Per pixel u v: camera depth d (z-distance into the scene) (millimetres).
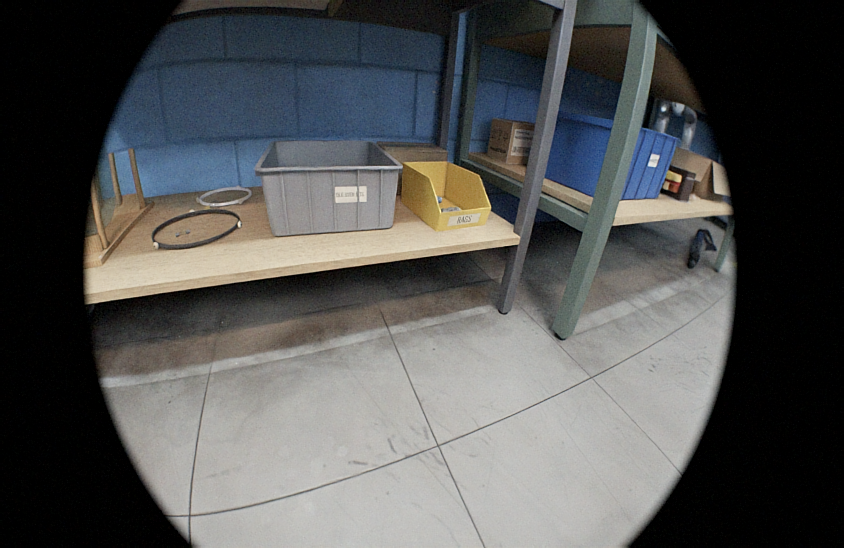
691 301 920
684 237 1507
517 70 1064
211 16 636
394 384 579
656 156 696
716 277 1106
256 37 733
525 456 470
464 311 793
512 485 429
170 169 781
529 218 672
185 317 678
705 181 928
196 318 680
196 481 383
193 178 819
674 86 862
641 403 562
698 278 1079
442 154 872
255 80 779
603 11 493
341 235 621
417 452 469
